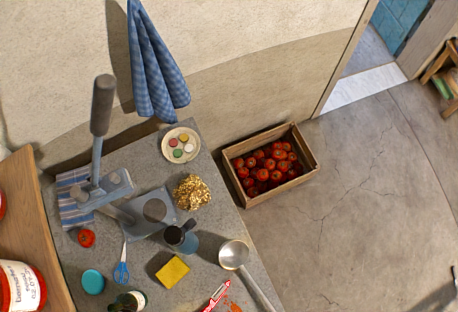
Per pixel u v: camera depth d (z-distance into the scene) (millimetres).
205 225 927
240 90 1208
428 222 1707
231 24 807
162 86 816
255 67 1088
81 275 880
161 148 997
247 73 1107
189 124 1020
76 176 970
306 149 1672
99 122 370
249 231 1716
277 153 1709
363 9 938
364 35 2143
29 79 619
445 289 1568
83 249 904
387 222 1716
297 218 1734
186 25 739
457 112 1956
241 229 923
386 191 1771
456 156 1842
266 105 1448
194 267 892
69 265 888
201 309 856
